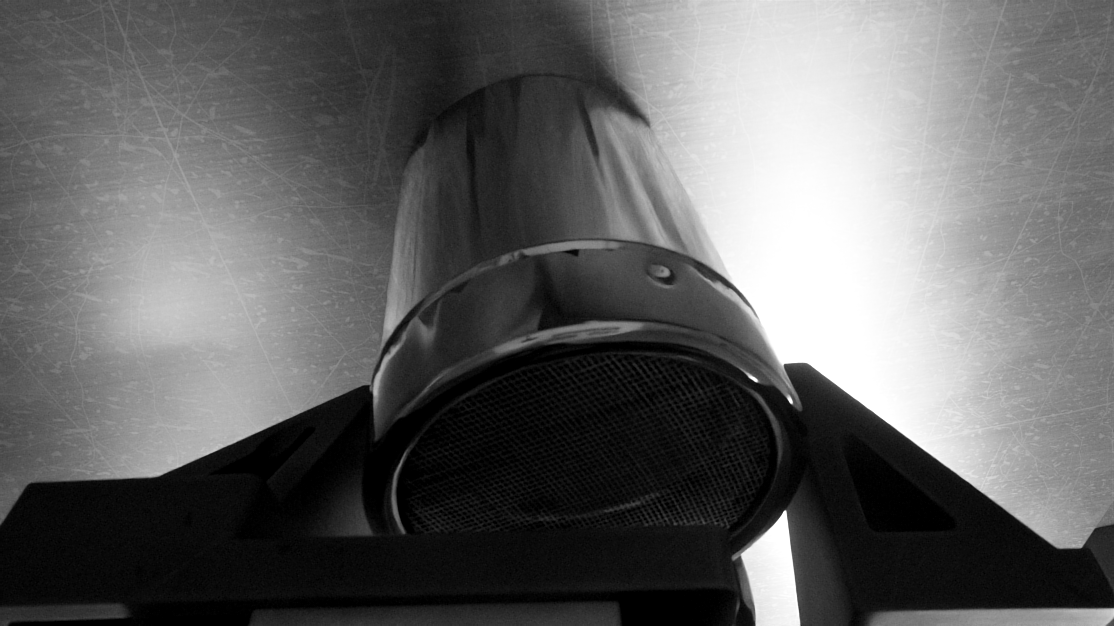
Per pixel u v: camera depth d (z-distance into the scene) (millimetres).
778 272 200
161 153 158
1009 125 179
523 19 149
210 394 204
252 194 167
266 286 183
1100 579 91
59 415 202
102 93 149
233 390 204
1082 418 260
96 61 145
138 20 141
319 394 209
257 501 86
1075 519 305
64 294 178
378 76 153
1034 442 266
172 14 141
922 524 106
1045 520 303
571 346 88
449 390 90
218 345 193
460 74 155
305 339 195
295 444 115
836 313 213
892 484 109
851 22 158
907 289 210
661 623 77
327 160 164
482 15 148
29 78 145
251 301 185
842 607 97
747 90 165
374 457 98
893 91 170
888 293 210
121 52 144
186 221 169
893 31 160
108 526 84
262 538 87
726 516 120
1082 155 188
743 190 182
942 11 159
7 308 178
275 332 193
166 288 180
